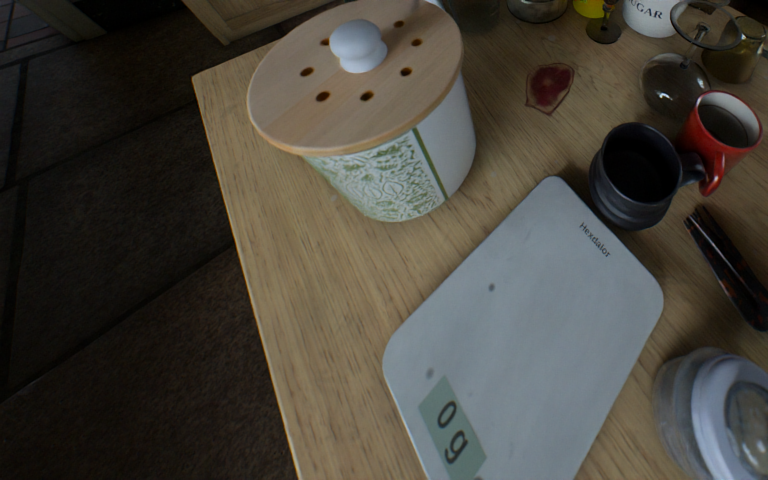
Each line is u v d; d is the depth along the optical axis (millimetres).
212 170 1077
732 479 188
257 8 1448
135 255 908
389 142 258
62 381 740
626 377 287
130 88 1266
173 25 1505
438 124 294
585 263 343
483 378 280
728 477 189
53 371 750
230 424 714
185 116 1201
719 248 367
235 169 400
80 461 667
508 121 473
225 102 462
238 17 1407
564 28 619
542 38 596
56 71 1294
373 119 247
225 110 454
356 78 272
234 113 451
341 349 298
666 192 400
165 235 945
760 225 398
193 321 823
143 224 960
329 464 253
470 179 412
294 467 681
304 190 389
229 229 966
